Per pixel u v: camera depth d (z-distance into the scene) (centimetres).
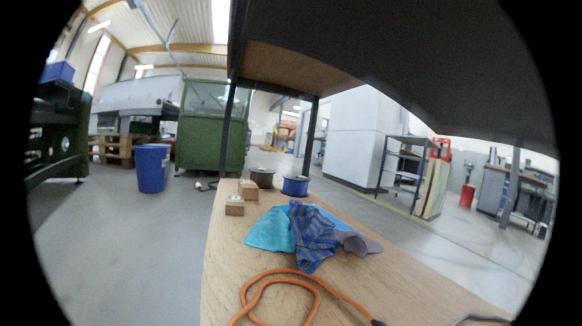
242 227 41.9
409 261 30.7
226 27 655.3
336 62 17.2
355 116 216.1
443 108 18.5
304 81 80.8
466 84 9.5
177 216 74.5
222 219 43.9
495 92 6.3
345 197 169.8
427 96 17.5
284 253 33.6
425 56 9.7
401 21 7.0
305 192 80.4
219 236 35.2
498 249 40.6
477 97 9.9
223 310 16.3
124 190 80.2
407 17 6.3
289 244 35.3
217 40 729.2
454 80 10.4
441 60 8.9
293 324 16.1
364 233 46.8
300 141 709.3
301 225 45.2
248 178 194.1
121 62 484.2
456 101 14.2
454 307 11.9
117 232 41.1
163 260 41.5
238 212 48.1
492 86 6.0
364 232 47.5
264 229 40.9
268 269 27.6
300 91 97.8
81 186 51.8
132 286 24.0
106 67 359.9
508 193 67.7
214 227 38.6
